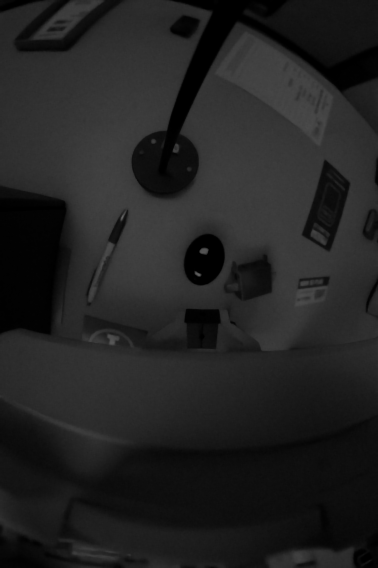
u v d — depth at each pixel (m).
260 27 0.596
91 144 0.201
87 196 0.222
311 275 0.331
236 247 0.284
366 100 0.381
